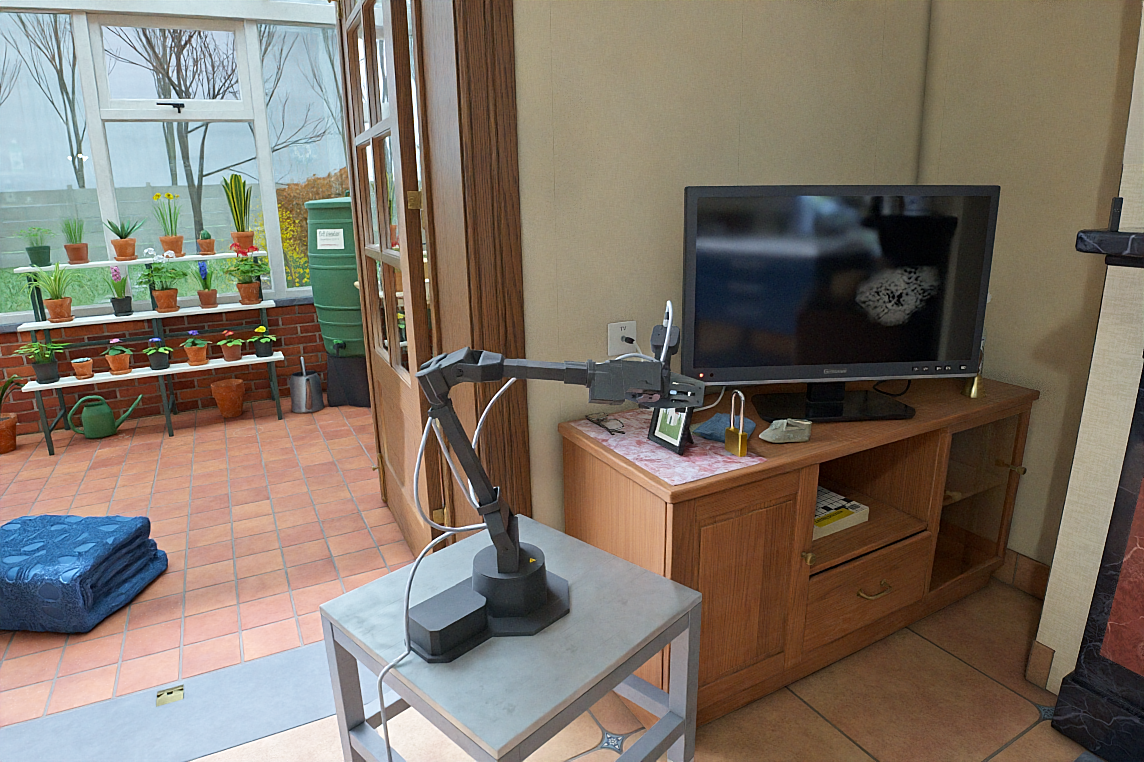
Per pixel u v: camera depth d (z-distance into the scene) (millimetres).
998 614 1815
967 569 1847
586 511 1549
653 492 1256
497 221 1418
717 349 1572
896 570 1641
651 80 1535
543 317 1540
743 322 1559
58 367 3463
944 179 1968
